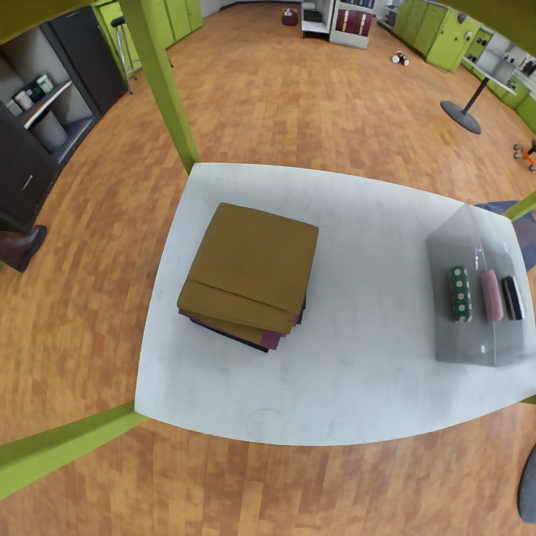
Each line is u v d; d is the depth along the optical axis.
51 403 0.489
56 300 0.654
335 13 1.365
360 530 0.339
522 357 0.298
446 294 0.378
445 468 0.401
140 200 0.823
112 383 0.554
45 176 0.820
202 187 0.478
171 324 0.365
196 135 0.972
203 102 1.106
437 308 0.367
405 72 1.490
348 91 1.176
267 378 0.332
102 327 0.625
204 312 0.302
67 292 0.669
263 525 0.371
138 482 0.415
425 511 0.334
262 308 0.304
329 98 1.119
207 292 0.312
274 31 1.906
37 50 0.510
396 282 0.391
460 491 0.341
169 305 0.378
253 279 0.319
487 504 0.282
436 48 1.609
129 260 0.721
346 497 0.408
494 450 0.384
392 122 1.048
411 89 1.305
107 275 0.699
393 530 0.319
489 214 0.463
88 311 0.645
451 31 1.291
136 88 1.300
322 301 0.380
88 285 0.682
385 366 0.332
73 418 0.481
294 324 0.328
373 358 0.339
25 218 0.733
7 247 0.575
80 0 0.084
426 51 1.738
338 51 1.580
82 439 0.164
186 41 1.854
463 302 0.331
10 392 0.466
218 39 1.777
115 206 0.817
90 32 0.680
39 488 0.311
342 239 0.426
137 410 0.300
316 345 0.352
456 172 0.913
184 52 1.619
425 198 0.472
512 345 0.316
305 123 1.000
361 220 0.443
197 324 0.366
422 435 0.474
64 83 0.770
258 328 0.304
